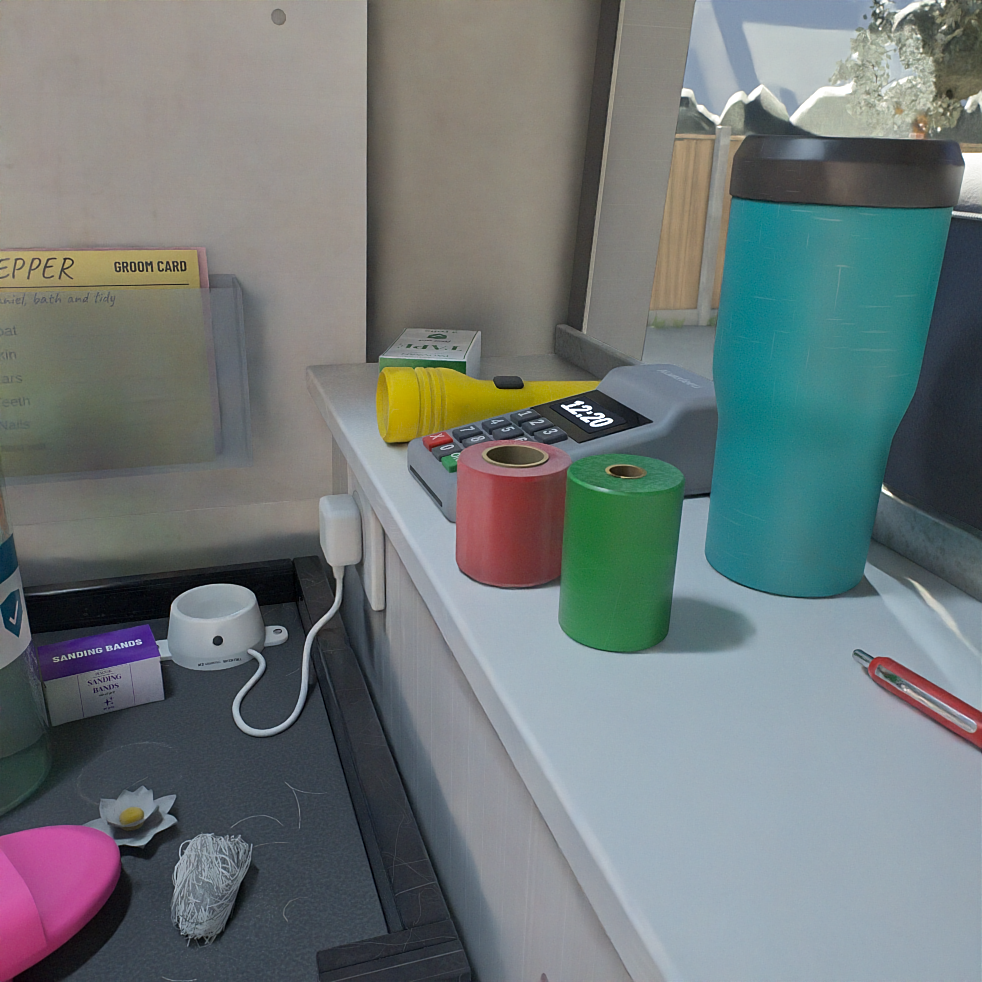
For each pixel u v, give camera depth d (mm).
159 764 547
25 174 606
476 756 420
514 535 367
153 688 601
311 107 641
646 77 785
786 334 338
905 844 246
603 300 871
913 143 310
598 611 328
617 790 263
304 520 789
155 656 594
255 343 706
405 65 698
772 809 258
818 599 377
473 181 755
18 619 488
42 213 620
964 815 258
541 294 821
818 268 325
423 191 746
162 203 640
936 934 218
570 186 783
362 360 740
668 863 237
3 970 385
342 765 554
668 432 459
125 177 625
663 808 257
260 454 750
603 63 727
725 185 9498
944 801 263
